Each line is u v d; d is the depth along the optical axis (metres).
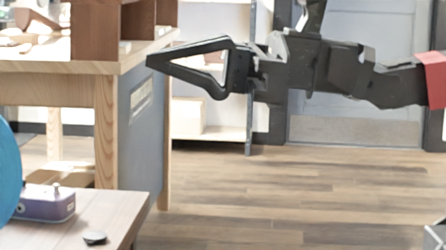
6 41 2.743
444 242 0.705
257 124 5.084
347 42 0.657
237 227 3.458
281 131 5.060
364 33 5.004
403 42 5.001
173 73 0.647
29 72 2.305
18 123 5.165
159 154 3.470
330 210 3.748
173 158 4.662
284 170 4.471
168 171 3.615
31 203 1.174
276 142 5.077
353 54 0.643
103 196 1.329
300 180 4.269
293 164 4.616
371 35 5.004
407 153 4.994
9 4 4.847
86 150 4.785
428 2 4.926
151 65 0.653
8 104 2.371
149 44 2.756
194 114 4.745
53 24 2.924
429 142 5.018
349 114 5.110
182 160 4.622
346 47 0.655
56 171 2.760
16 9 2.603
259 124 5.083
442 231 0.739
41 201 1.170
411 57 0.687
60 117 3.623
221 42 0.632
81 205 1.274
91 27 2.216
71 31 2.221
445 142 5.021
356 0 4.952
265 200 3.878
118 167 2.543
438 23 4.854
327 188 4.128
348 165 4.634
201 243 3.240
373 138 5.132
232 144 5.086
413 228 3.513
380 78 0.649
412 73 0.656
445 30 4.861
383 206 3.837
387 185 4.222
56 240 1.106
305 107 5.117
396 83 0.651
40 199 1.170
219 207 3.739
